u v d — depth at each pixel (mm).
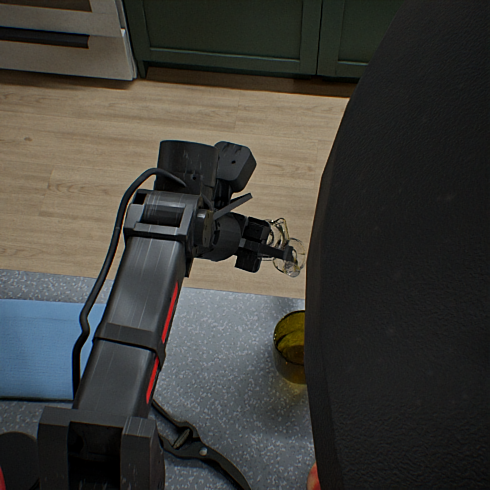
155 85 2608
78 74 2559
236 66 2494
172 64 2624
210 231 826
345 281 171
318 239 186
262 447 1069
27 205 2381
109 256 756
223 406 1098
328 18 2291
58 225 2344
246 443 1072
